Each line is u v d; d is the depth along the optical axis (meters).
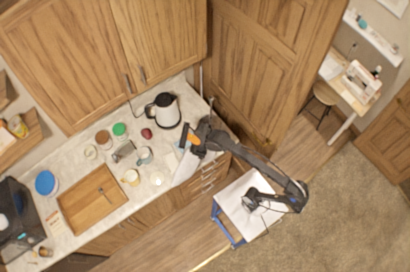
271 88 1.217
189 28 1.030
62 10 0.604
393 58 1.516
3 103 0.737
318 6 0.674
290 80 1.047
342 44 2.121
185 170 1.303
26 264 1.214
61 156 1.538
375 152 2.326
